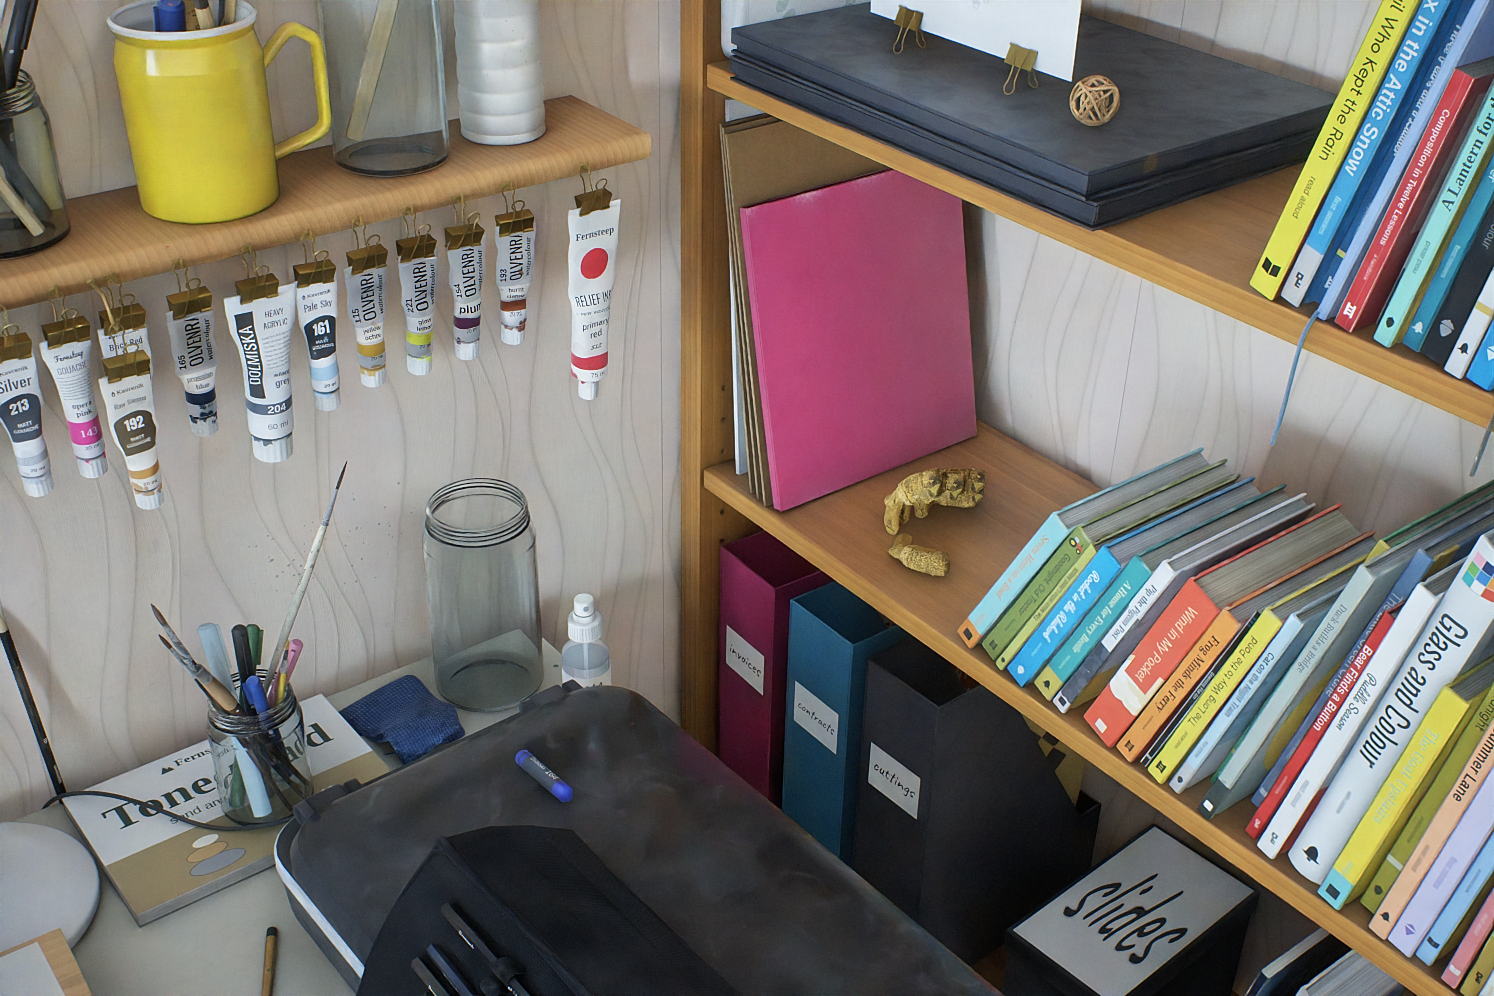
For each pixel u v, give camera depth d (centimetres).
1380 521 127.0
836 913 102.0
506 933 94.3
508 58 115.6
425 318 114.7
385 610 139.7
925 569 134.0
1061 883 160.5
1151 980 135.9
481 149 118.0
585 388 127.0
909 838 142.3
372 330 113.0
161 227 104.8
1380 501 126.5
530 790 110.8
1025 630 120.5
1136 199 103.3
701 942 99.5
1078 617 115.2
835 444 144.3
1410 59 82.9
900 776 140.3
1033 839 152.9
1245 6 122.6
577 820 108.3
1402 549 96.6
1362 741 99.2
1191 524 115.1
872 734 141.6
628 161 121.6
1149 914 142.2
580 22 126.6
